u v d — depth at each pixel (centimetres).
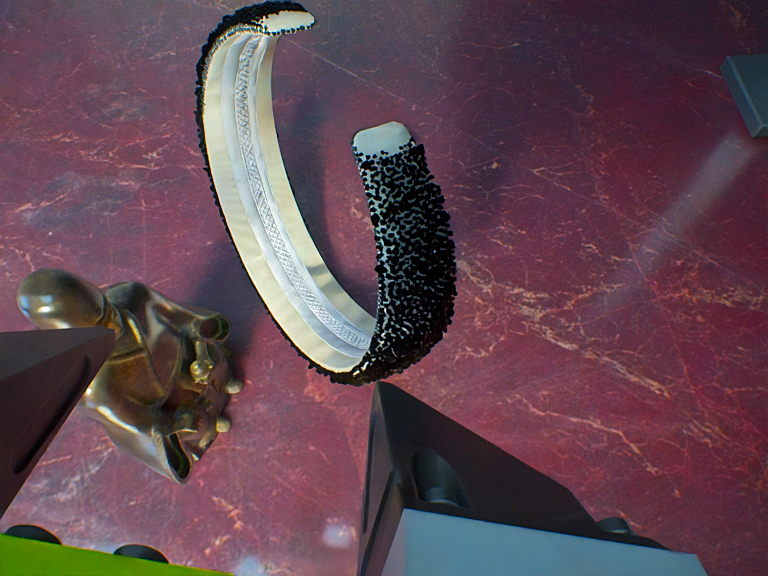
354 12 39.2
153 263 31.0
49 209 32.8
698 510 24.6
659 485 25.1
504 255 30.4
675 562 7.3
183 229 31.9
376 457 10.7
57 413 11.1
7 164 34.4
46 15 40.4
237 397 27.5
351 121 34.9
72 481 26.0
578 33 37.6
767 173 32.2
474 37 37.7
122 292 20.3
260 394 27.6
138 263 31.0
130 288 20.5
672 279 29.5
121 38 38.9
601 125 34.1
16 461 9.8
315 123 34.9
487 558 6.7
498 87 35.7
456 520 7.1
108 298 20.0
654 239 30.5
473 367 27.8
